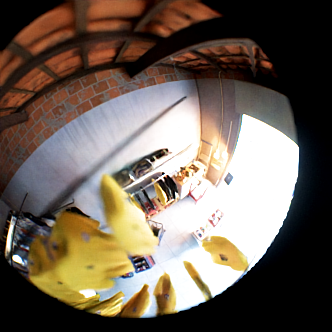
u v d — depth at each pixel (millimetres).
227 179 1931
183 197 2485
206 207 1881
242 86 408
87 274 134
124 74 981
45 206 1327
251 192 1155
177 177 2248
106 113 1152
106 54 543
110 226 228
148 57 547
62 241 218
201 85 1322
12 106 354
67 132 1050
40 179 1099
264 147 1452
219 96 1095
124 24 191
